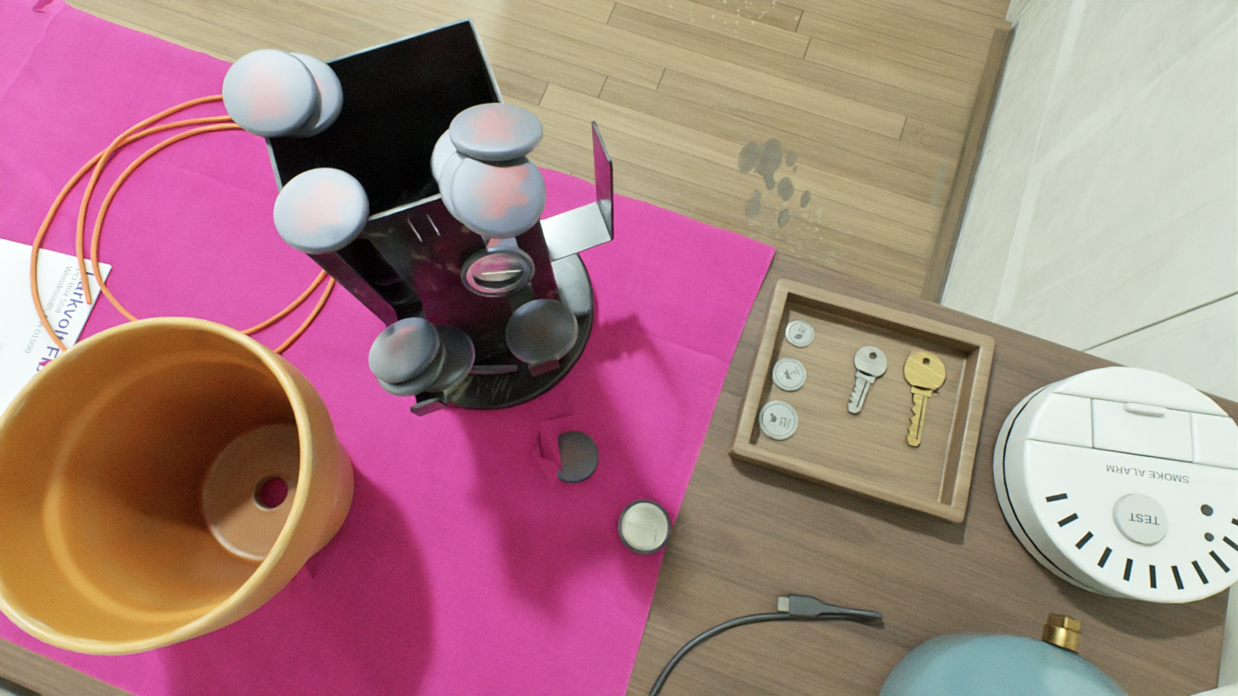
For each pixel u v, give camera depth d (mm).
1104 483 384
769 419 425
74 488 336
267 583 294
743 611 403
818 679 394
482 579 408
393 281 307
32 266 457
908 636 399
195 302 456
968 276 1178
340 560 410
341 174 239
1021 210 1064
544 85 1421
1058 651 342
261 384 367
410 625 402
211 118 488
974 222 1243
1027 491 385
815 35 1446
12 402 306
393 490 422
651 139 1386
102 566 331
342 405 437
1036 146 1094
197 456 404
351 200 235
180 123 488
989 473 423
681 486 422
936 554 411
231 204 474
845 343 439
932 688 339
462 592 406
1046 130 1078
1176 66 812
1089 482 384
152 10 1477
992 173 1242
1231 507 380
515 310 308
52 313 452
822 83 1416
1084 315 788
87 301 450
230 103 242
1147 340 641
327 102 249
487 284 308
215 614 282
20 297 455
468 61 279
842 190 1352
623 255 461
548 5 1473
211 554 392
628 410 434
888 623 401
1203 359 566
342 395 439
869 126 1389
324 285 458
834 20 1455
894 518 416
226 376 363
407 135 308
